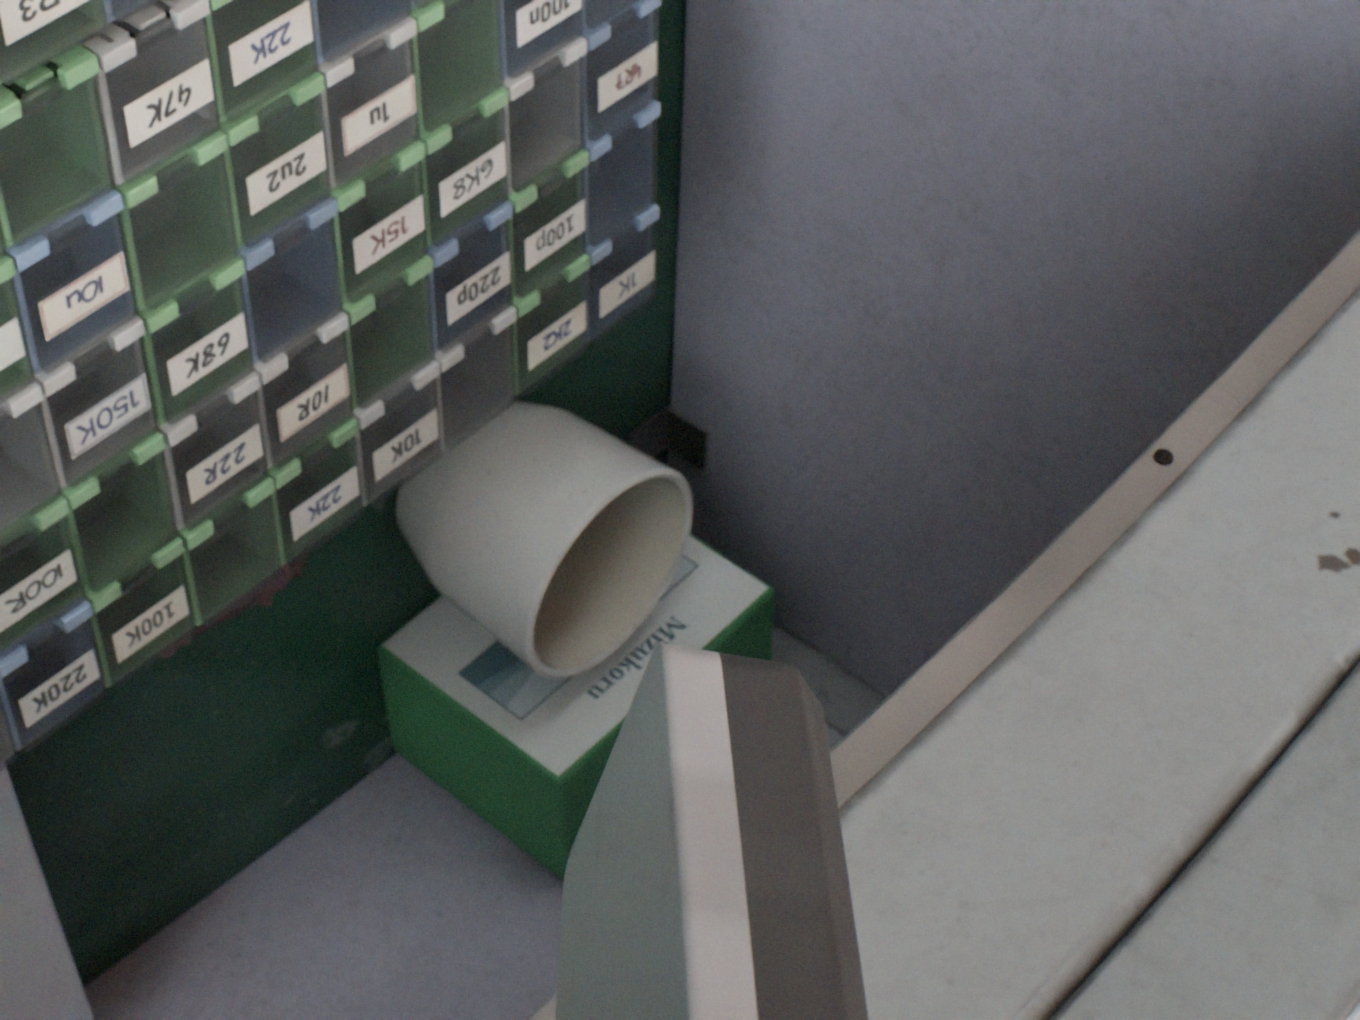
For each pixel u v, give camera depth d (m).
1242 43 0.504
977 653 0.300
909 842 0.275
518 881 0.692
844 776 0.287
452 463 0.641
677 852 0.102
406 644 0.691
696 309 0.712
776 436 0.712
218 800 0.673
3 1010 0.585
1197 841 0.271
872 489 0.688
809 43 0.617
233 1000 0.666
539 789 0.660
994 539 0.655
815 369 0.682
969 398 0.635
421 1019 0.656
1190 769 0.279
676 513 0.656
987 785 0.281
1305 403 0.327
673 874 0.102
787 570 0.741
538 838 0.680
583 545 0.679
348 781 0.720
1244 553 0.306
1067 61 0.549
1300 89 0.496
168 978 0.674
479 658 0.683
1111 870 0.269
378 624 0.688
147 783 0.644
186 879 0.682
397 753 0.734
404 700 0.699
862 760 0.288
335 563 0.657
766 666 0.114
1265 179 0.517
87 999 0.670
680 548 0.660
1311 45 0.488
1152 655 0.294
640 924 0.106
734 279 0.691
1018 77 0.564
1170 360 0.568
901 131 0.606
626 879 0.111
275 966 0.675
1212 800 0.275
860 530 0.702
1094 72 0.543
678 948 0.098
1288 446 0.321
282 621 0.652
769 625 0.697
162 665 0.623
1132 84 0.536
